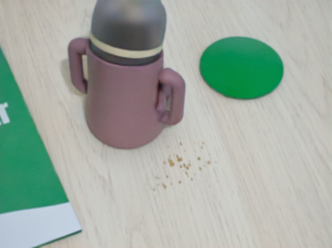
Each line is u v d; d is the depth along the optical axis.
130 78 0.683
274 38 0.872
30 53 0.846
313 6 0.908
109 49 0.669
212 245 0.696
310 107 0.806
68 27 0.874
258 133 0.782
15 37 0.861
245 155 0.763
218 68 0.831
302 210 0.723
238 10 0.900
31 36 0.863
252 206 0.725
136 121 0.731
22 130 0.768
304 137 0.780
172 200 0.727
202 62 0.836
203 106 0.803
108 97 0.708
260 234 0.705
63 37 0.863
